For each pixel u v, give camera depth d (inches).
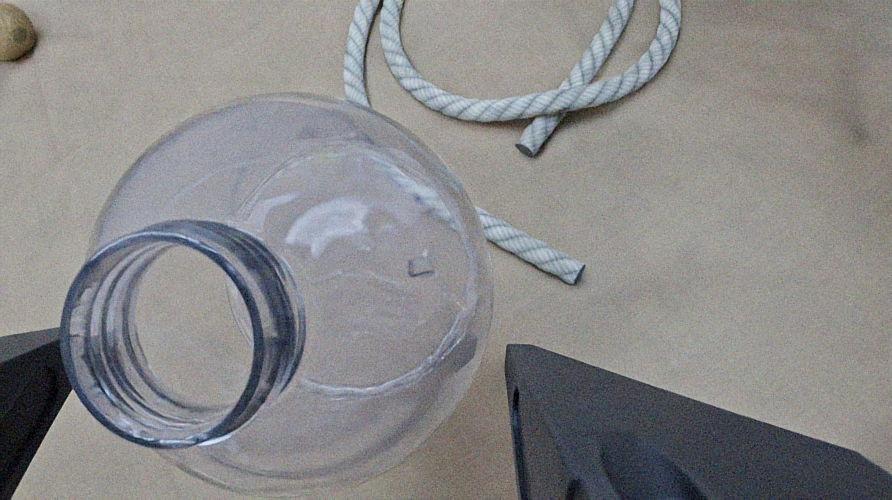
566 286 11.09
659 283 10.77
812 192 10.82
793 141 11.26
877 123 11.05
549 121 12.00
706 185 11.28
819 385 9.57
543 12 13.57
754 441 2.50
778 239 10.63
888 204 10.43
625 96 12.34
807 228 10.59
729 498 2.00
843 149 11.00
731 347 10.10
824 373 9.62
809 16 12.24
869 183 10.65
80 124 15.25
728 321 10.28
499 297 11.25
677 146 11.70
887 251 10.13
